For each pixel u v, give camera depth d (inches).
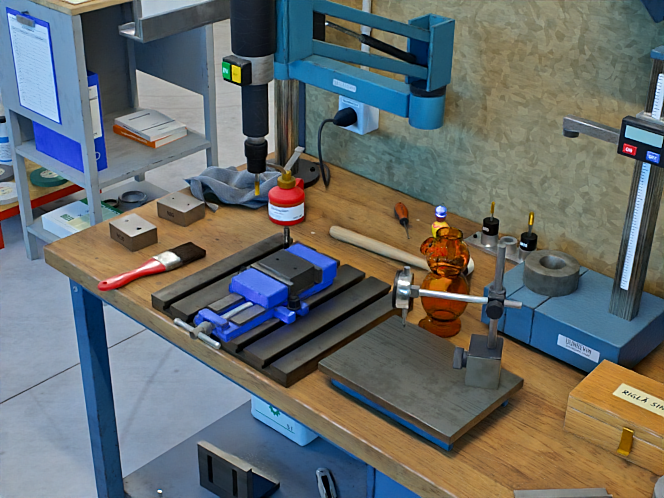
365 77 78.90
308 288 70.42
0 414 113.12
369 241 78.31
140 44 141.38
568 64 72.64
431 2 79.03
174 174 167.21
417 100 74.90
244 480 87.78
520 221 80.72
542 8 72.47
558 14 71.76
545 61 73.87
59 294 134.82
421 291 59.12
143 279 74.75
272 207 81.97
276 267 69.74
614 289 64.74
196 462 95.22
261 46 59.35
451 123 81.98
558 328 65.13
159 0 80.15
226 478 89.41
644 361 66.81
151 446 108.86
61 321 129.29
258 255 75.84
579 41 71.38
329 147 92.87
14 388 117.21
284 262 70.34
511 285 68.45
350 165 91.81
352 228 82.07
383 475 61.32
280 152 88.15
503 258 57.66
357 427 60.53
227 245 79.34
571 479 56.93
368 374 62.10
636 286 63.53
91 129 120.85
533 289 67.70
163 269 75.30
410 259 76.25
